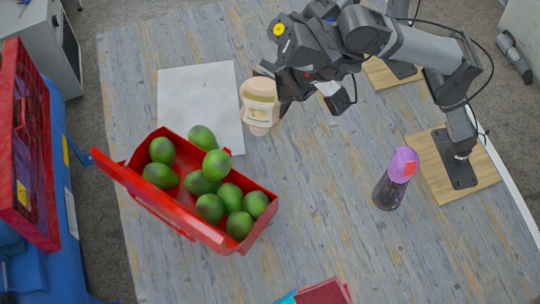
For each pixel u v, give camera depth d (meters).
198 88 1.270
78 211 2.029
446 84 0.786
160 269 1.003
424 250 1.020
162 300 0.965
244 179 1.051
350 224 1.058
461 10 2.754
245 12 1.437
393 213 1.071
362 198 1.093
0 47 1.846
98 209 2.035
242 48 1.351
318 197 1.096
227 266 1.008
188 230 0.849
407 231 1.046
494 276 0.978
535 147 2.197
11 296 1.169
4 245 1.228
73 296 1.357
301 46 0.672
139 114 1.228
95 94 2.392
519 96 2.379
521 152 2.182
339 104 0.802
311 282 0.987
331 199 1.093
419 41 0.707
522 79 2.449
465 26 2.671
